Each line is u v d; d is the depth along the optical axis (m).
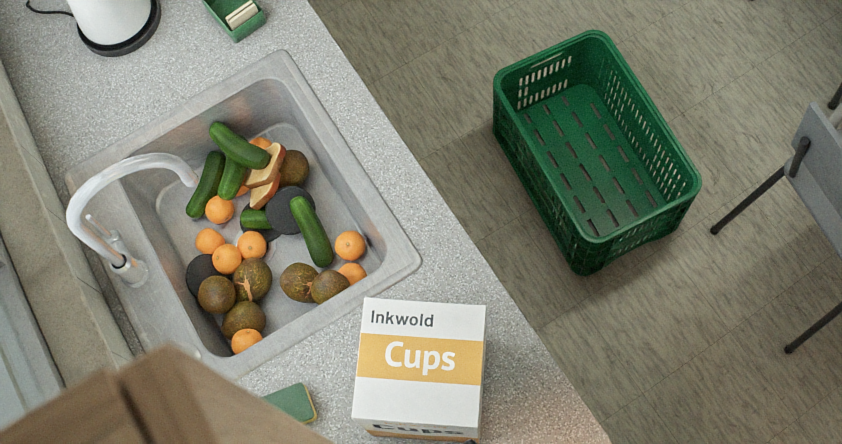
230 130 1.743
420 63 2.780
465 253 1.575
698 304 2.442
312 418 1.438
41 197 1.504
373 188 1.626
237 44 1.766
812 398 2.320
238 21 1.725
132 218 1.613
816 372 2.350
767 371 2.357
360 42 2.817
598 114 2.693
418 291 1.549
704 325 2.417
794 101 2.697
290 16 1.790
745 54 2.769
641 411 2.325
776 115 2.678
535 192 2.554
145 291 1.554
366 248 1.761
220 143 1.725
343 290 1.625
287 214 1.737
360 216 1.707
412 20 2.846
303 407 1.437
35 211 1.398
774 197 2.568
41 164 1.642
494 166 2.631
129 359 1.469
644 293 2.460
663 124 2.341
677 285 2.467
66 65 1.758
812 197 2.081
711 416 2.312
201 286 1.629
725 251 2.504
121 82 1.737
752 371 2.358
